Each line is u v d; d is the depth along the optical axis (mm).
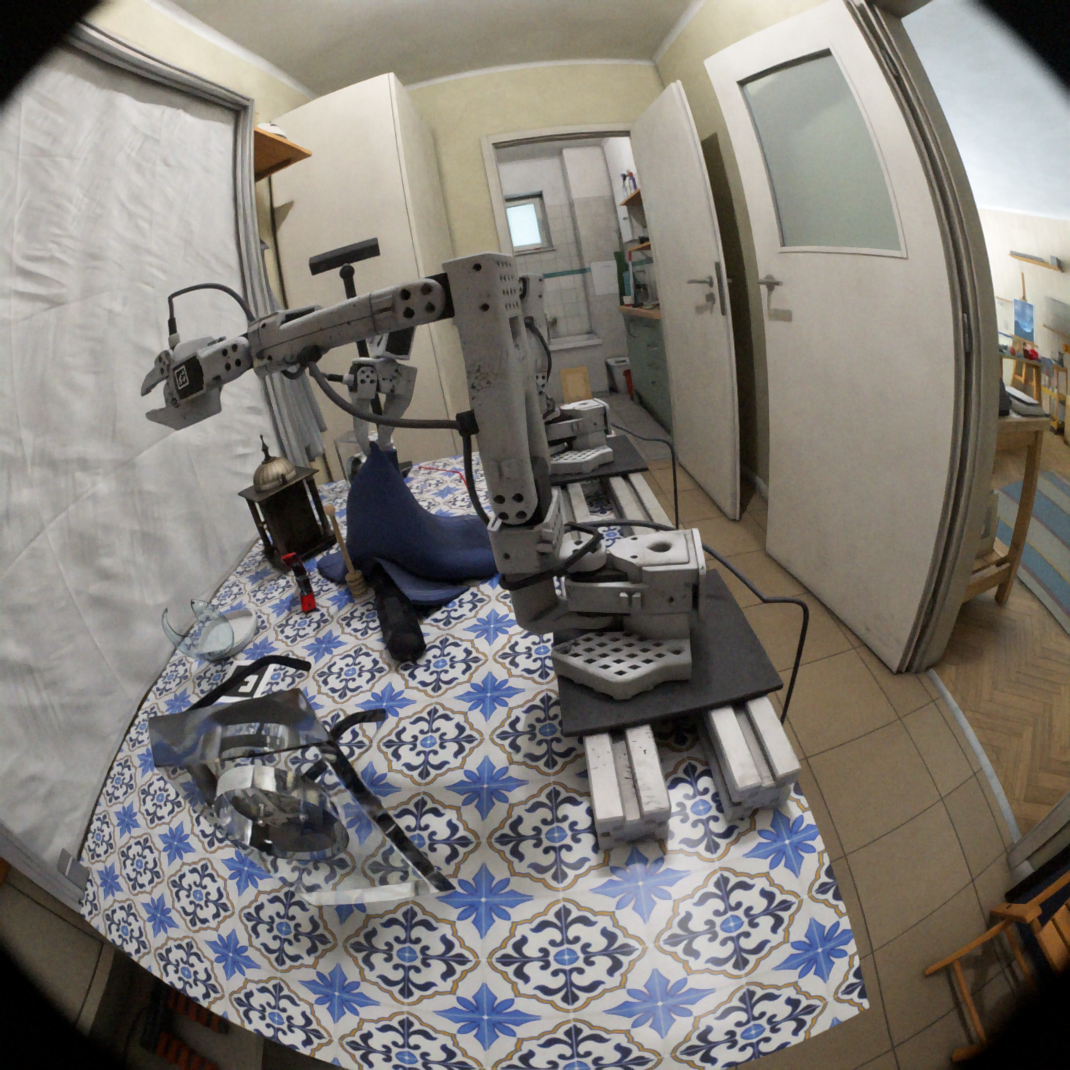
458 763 306
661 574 273
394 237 1448
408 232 1444
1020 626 1008
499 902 207
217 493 623
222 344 243
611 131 1942
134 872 169
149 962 89
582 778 282
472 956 173
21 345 183
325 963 156
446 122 1882
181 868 196
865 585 1244
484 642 422
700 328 1956
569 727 268
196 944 132
